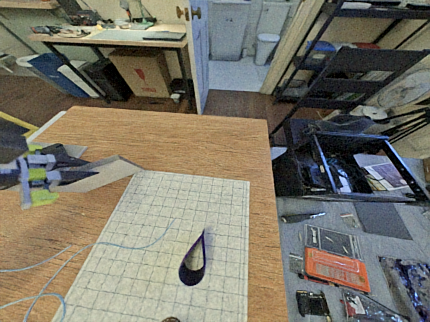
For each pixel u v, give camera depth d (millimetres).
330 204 533
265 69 2307
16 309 217
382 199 292
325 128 760
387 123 1124
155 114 492
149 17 1175
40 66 1381
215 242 269
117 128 450
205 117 485
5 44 2245
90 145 408
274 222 292
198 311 216
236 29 2017
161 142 417
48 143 401
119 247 263
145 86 1651
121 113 494
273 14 1928
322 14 1079
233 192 327
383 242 462
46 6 1116
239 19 1904
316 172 407
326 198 394
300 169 421
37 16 1245
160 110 1663
